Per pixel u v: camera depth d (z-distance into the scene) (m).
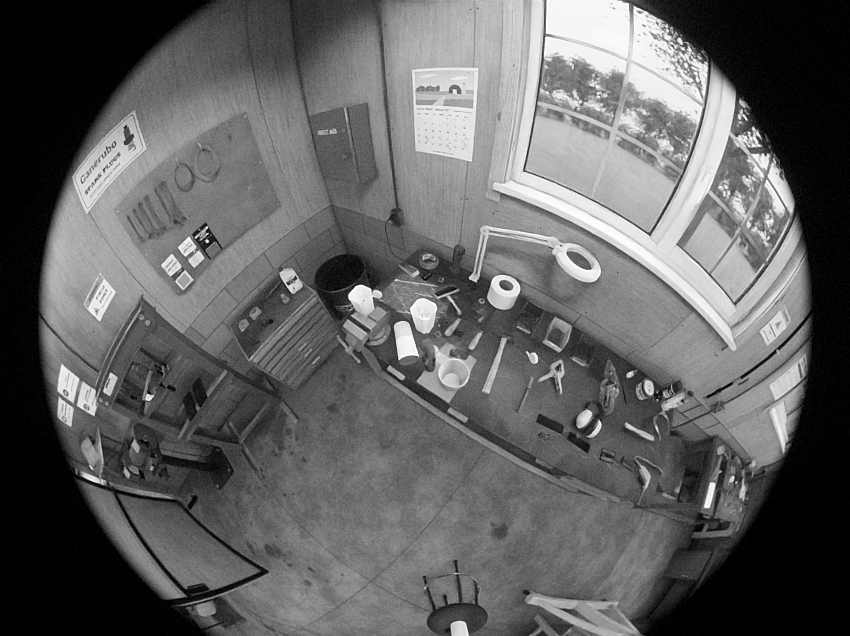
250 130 0.747
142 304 0.482
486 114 0.596
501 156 0.698
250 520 1.040
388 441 1.581
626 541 0.757
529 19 0.195
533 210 0.804
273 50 0.424
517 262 1.057
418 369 0.982
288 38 0.407
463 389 0.927
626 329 0.845
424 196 1.098
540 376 0.939
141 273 0.563
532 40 0.281
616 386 0.815
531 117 0.558
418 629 0.531
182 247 0.752
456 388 0.835
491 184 0.821
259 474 1.325
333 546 1.046
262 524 1.047
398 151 0.949
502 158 0.702
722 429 0.449
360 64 0.580
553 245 0.748
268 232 1.316
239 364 1.556
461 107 0.617
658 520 0.738
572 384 0.904
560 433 0.785
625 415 0.778
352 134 0.849
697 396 0.619
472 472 1.429
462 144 0.754
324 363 1.951
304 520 1.152
